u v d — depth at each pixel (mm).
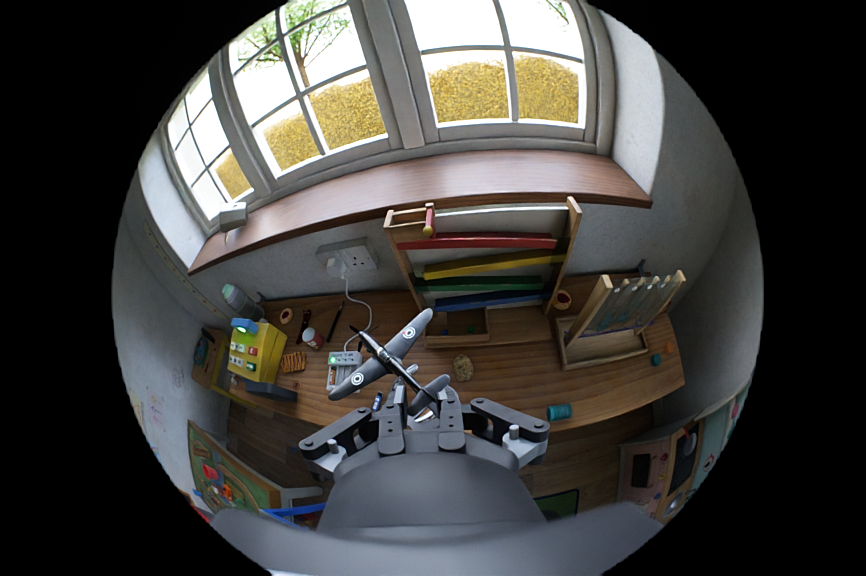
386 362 198
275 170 583
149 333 539
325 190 557
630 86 220
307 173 599
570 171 427
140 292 458
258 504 474
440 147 540
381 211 445
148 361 461
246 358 525
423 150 548
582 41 197
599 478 721
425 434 109
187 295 819
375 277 662
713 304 434
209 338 1006
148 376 411
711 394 333
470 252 415
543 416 415
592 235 491
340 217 455
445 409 135
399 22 237
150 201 256
